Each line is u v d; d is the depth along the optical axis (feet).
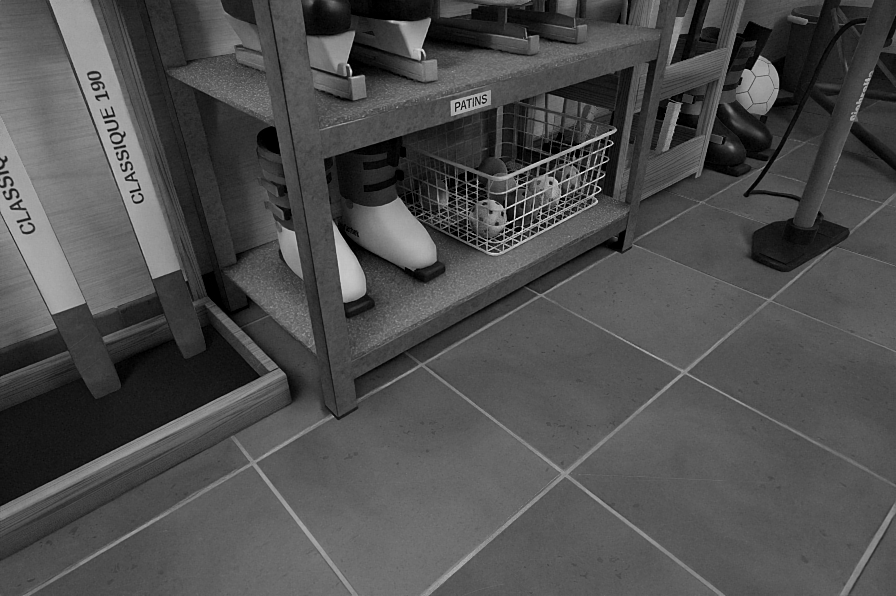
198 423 2.655
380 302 3.150
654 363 3.209
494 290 3.335
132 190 2.729
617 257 4.148
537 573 2.231
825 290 3.771
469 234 3.771
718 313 3.583
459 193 4.267
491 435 2.797
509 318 3.567
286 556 2.303
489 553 2.299
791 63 7.250
